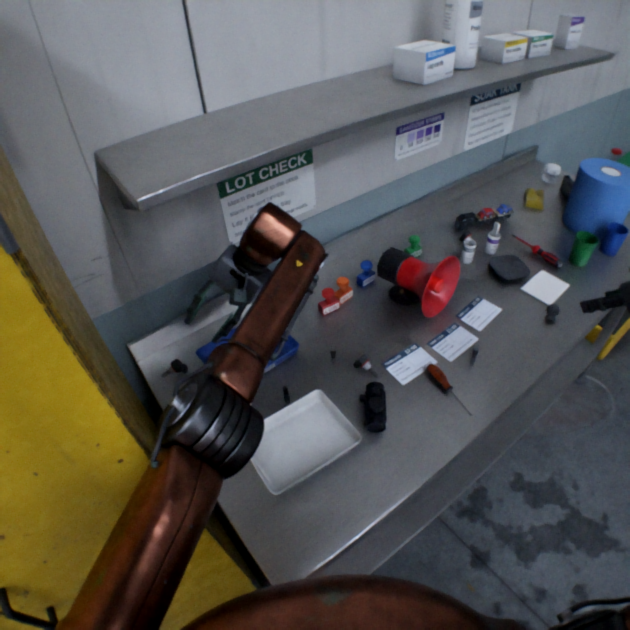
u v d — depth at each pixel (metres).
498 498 1.558
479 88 0.854
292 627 0.294
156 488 0.408
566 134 1.799
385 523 1.329
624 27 1.612
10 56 0.547
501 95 1.338
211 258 1.014
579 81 1.616
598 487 1.538
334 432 0.838
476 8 0.844
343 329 1.041
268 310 0.615
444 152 1.328
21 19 0.528
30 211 0.623
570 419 1.774
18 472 0.429
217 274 0.757
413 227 1.338
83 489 0.509
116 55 0.644
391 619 0.294
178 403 0.482
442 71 0.870
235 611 0.313
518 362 0.933
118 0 0.595
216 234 0.984
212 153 0.648
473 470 1.436
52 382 0.399
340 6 0.832
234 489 0.765
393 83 0.870
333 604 0.308
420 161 1.281
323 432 0.840
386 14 0.908
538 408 1.591
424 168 1.314
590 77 1.658
